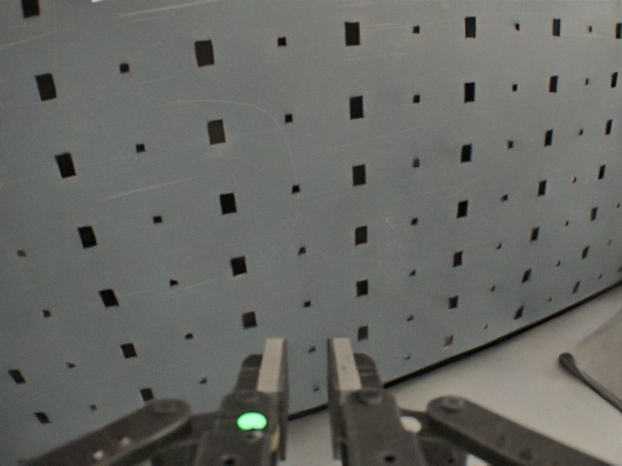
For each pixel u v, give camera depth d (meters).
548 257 0.371
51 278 0.233
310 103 0.242
